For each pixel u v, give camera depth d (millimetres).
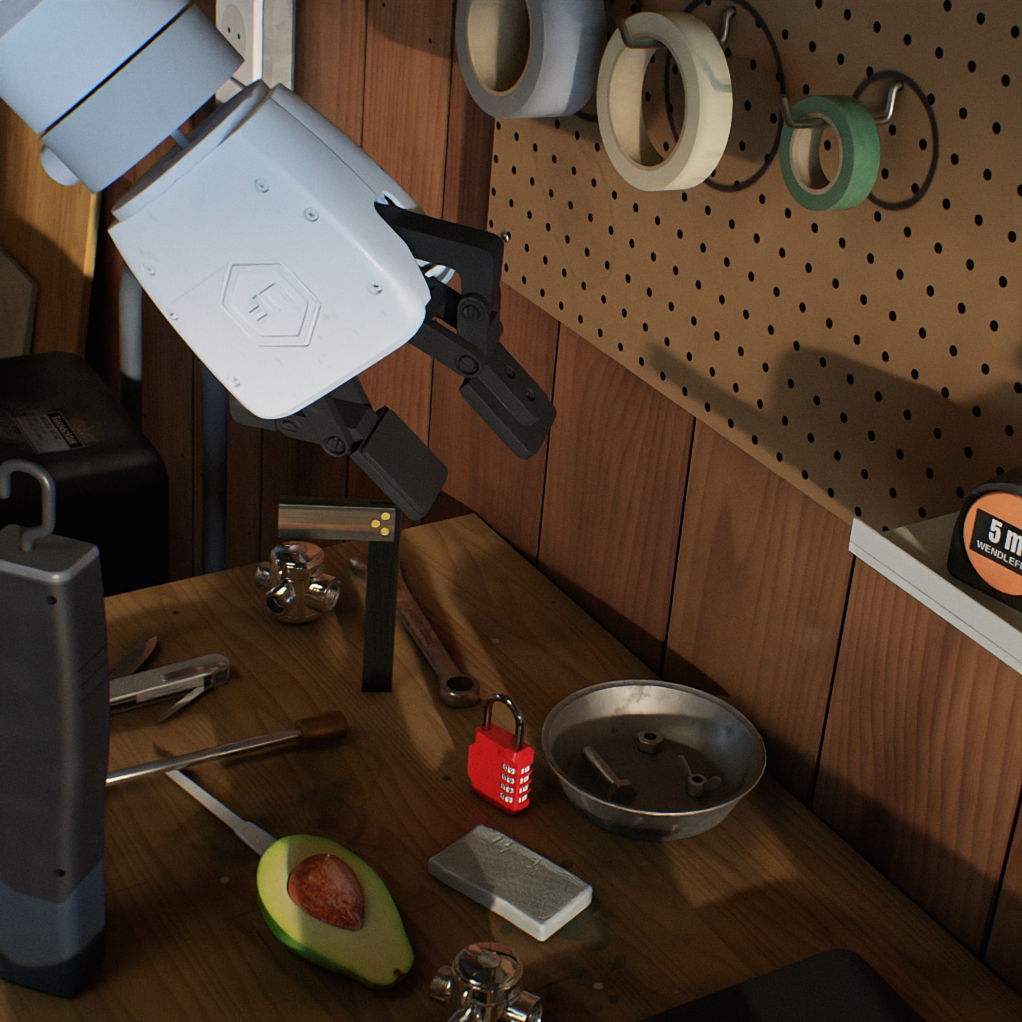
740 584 1310
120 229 721
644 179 1165
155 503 1700
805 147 1061
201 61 689
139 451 1695
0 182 2409
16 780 998
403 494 779
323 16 1664
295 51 1721
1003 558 956
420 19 1528
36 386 1779
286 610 1393
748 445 1230
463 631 1434
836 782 1263
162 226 712
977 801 1152
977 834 1158
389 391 1691
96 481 1662
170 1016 1057
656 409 1356
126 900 1135
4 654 964
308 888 1088
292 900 1093
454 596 1477
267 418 759
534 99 1237
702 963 1142
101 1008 1056
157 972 1085
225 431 1716
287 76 1721
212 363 747
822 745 1275
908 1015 1105
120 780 1212
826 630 1242
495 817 1243
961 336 1052
